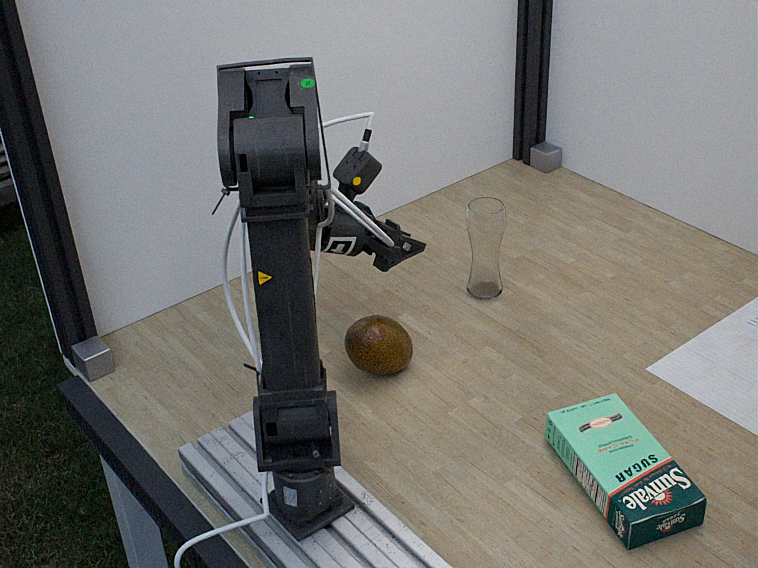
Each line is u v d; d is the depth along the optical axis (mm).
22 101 1108
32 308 2818
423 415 1187
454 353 1284
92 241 1274
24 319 2774
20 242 3121
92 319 1276
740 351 1263
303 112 903
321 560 960
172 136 1284
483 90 1614
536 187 1641
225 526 996
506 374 1244
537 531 1032
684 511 1003
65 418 2419
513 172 1687
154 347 1320
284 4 1307
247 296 964
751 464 1098
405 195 1601
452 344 1300
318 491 974
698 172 1472
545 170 1676
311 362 928
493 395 1212
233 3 1259
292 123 847
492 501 1069
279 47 1331
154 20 1201
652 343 1284
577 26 1551
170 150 1291
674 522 1007
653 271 1422
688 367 1241
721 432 1142
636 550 1006
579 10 1536
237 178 846
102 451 1209
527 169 1694
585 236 1508
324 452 981
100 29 1163
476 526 1040
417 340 1310
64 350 1300
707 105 1414
